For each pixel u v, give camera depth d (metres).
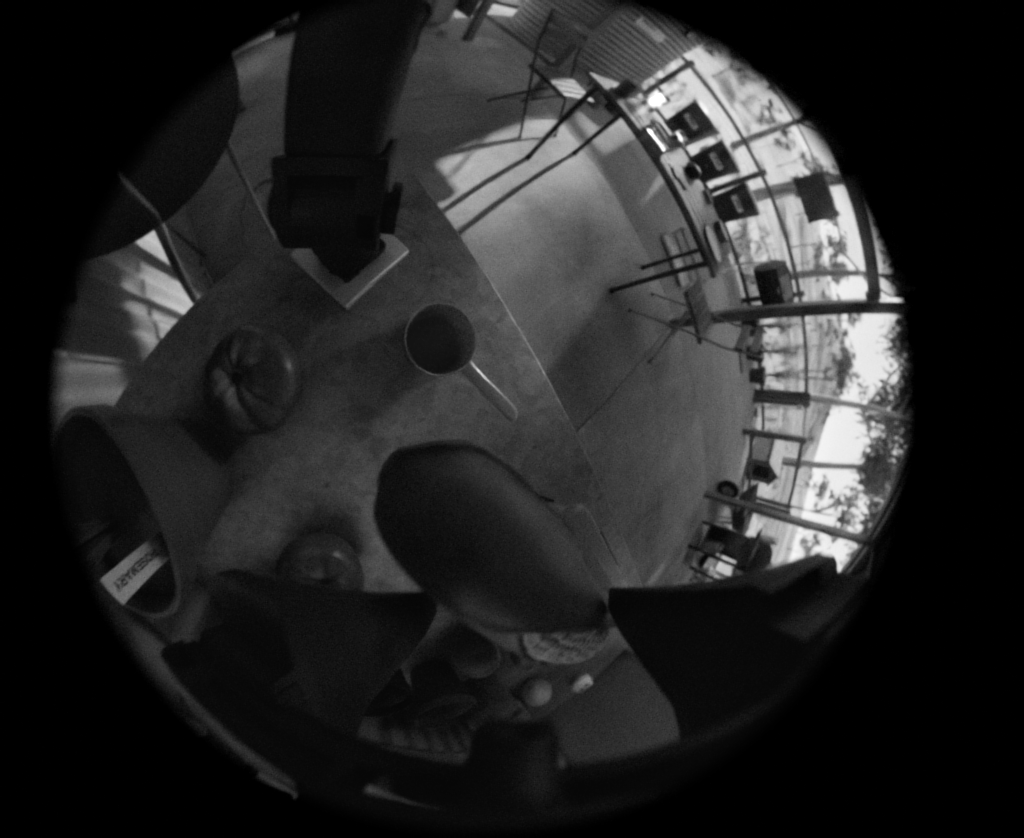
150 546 0.065
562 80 0.776
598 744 0.337
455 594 0.066
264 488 0.207
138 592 0.057
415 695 0.231
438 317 0.262
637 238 1.656
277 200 0.084
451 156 1.058
